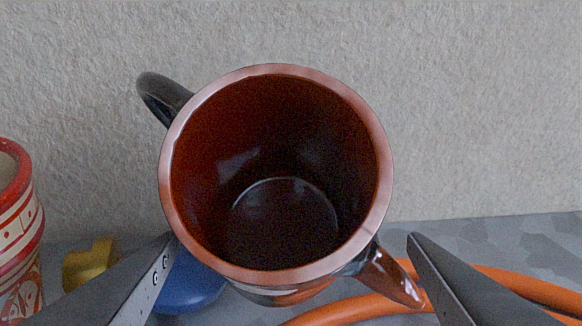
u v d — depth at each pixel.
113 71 0.283
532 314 0.116
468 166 0.351
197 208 0.199
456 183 0.358
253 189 0.260
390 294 0.171
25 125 0.295
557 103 0.331
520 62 0.311
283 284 0.151
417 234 0.176
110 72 0.284
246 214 0.256
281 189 0.260
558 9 0.295
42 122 0.295
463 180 0.357
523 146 0.347
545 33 0.302
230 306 0.295
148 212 0.339
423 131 0.330
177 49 0.281
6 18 0.261
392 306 0.283
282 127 0.215
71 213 0.333
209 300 0.277
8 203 0.191
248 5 0.272
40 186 0.318
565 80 0.322
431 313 0.293
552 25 0.300
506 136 0.341
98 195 0.327
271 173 0.261
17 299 0.216
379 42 0.293
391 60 0.300
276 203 0.257
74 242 0.340
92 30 0.270
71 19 0.265
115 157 0.314
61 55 0.275
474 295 0.127
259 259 0.248
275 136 0.224
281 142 0.230
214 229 0.239
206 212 0.220
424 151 0.339
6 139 0.225
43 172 0.313
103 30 0.270
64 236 0.342
